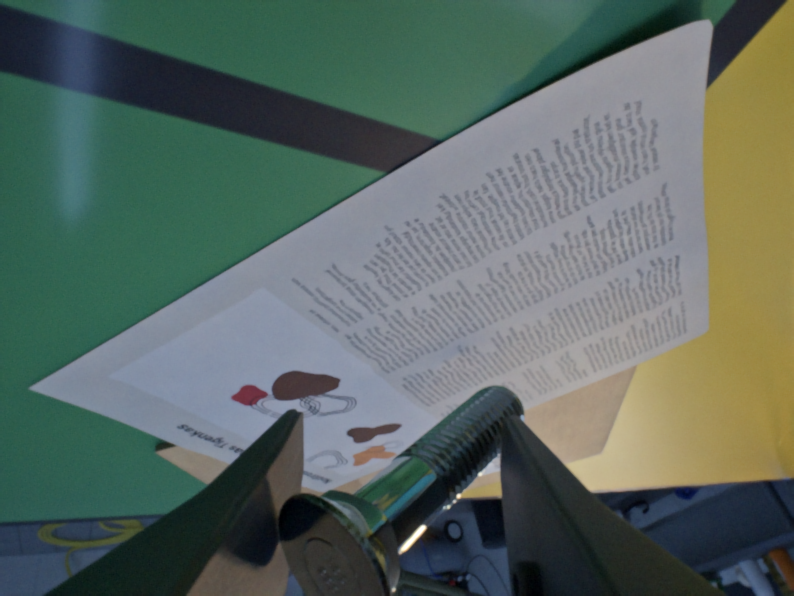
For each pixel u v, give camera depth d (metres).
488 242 0.198
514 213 0.189
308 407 0.266
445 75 0.142
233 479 0.066
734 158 0.190
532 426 0.350
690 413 0.408
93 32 0.116
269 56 0.128
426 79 0.141
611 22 0.139
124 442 0.264
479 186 0.175
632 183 0.189
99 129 0.134
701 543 2.316
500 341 0.254
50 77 0.122
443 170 0.167
